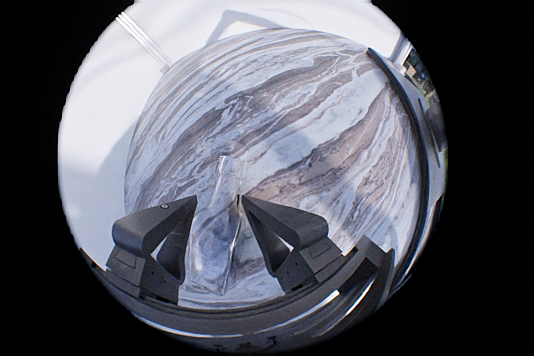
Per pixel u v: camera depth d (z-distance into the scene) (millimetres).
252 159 129
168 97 227
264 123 135
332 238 86
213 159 141
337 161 104
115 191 184
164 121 199
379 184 80
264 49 179
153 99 273
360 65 114
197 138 157
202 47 292
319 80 130
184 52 302
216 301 85
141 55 167
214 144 146
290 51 161
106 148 151
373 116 96
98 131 106
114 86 119
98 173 114
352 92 112
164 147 177
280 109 134
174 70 292
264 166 124
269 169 122
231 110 152
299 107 129
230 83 168
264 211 61
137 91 239
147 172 182
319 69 135
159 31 128
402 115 69
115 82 115
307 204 104
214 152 143
